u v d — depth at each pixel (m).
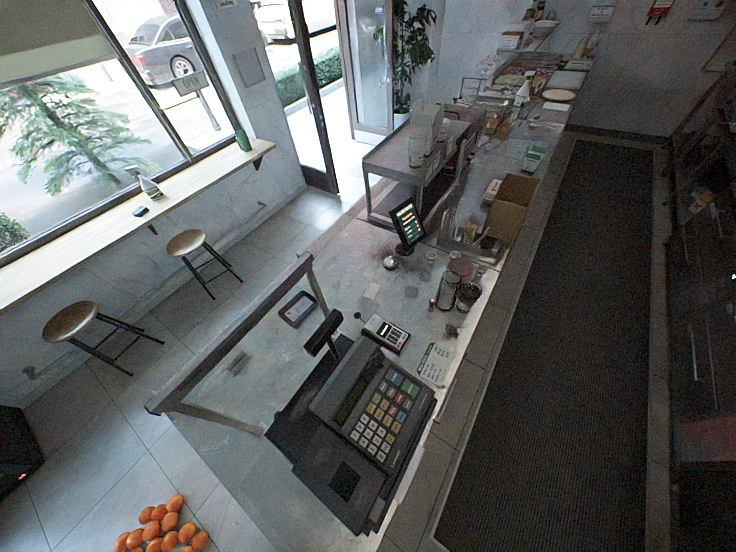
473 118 1.632
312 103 2.491
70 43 1.558
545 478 1.423
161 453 1.662
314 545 0.712
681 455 1.312
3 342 1.705
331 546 0.708
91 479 1.607
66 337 1.606
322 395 0.737
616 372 1.727
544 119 2.190
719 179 2.551
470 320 1.093
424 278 1.252
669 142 3.243
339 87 6.002
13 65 1.431
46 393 1.983
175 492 1.529
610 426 1.544
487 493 1.406
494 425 1.598
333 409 0.712
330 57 5.682
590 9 2.952
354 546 0.704
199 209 2.418
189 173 2.286
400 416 0.763
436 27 3.653
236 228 2.666
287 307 1.207
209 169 2.300
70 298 1.900
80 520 1.486
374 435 0.737
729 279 1.510
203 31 2.020
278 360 1.057
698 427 1.301
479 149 1.973
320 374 0.902
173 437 1.714
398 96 3.920
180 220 2.317
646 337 1.851
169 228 2.268
